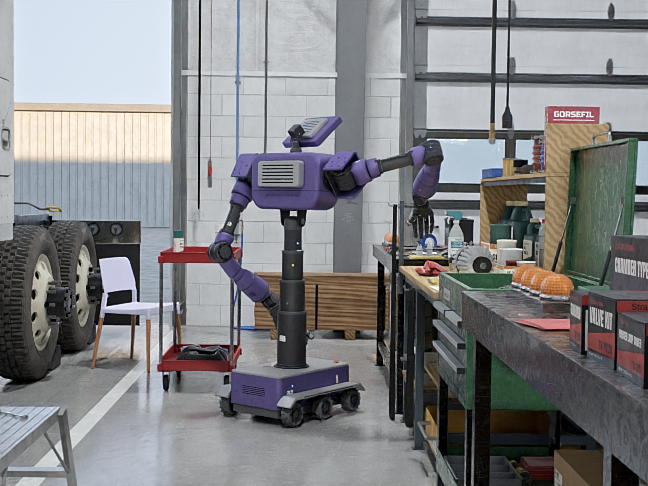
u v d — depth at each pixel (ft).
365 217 33.428
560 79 33.037
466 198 33.297
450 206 33.136
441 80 33.139
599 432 5.919
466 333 11.686
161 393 22.056
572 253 14.055
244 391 19.408
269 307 20.944
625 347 5.855
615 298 6.131
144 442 17.692
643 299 6.097
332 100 33.263
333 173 19.232
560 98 33.241
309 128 20.027
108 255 30.105
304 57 33.194
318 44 33.186
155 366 25.502
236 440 17.911
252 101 33.218
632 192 11.610
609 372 6.013
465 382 11.720
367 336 31.435
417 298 17.346
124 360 26.366
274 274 30.734
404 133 33.337
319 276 30.477
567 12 33.139
